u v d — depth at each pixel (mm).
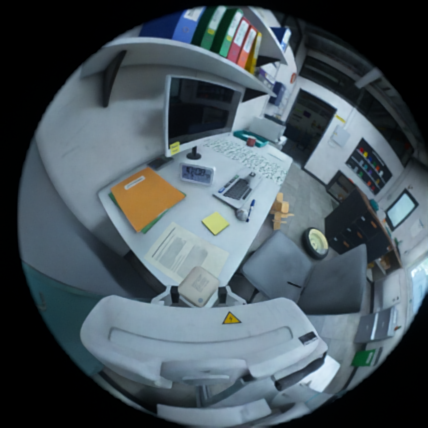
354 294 270
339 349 538
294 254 794
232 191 573
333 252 1516
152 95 345
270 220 1574
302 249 1413
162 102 422
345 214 1364
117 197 403
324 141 2248
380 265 1016
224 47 159
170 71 291
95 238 457
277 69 819
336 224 1502
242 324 78
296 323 72
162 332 57
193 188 552
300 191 2278
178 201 475
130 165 523
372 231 944
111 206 388
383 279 956
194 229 432
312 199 2244
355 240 1199
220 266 376
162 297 104
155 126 503
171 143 423
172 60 198
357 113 1144
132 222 365
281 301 105
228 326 75
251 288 1019
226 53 192
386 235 764
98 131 247
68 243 163
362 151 1647
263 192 657
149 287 795
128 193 430
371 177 1780
